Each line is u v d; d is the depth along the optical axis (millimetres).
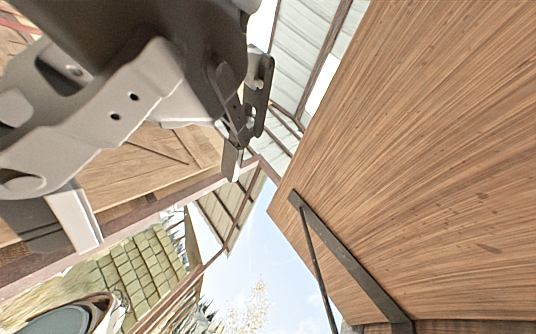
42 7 51
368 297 242
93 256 11224
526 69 124
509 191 140
